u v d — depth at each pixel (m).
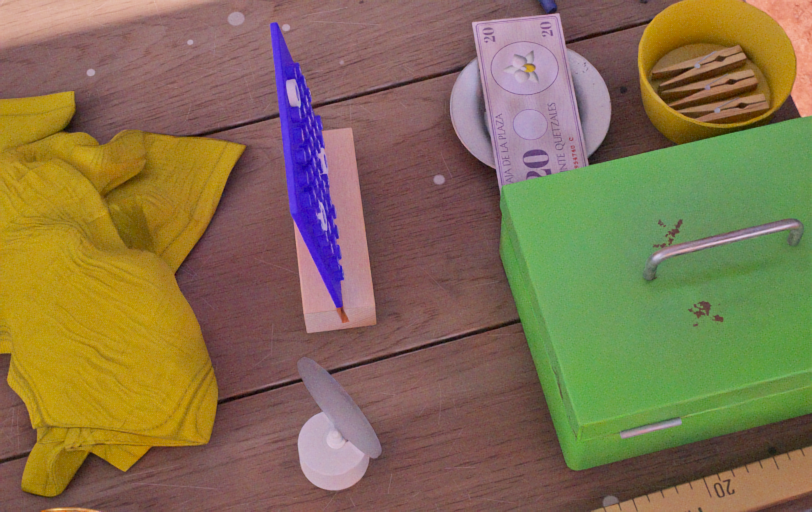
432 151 1.244
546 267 1.096
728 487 1.104
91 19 1.306
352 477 1.110
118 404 1.103
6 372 1.166
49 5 1.313
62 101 1.255
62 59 1.289
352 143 1.211
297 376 1.161
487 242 1.207
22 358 1.115
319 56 1.285
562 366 1.062
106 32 1.300
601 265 1.095
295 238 1.212
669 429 1.092
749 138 1.139
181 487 1.124
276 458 1.132
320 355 1.168
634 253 1.099
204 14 1.306
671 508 1.098
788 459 1.113
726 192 1.119
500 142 1.220
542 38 1.262
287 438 1.139
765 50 1.252
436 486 1.121
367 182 1.233
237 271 1.200
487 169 1.236
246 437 1.140
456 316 1.180
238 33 1.297
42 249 1.132
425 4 1.306
